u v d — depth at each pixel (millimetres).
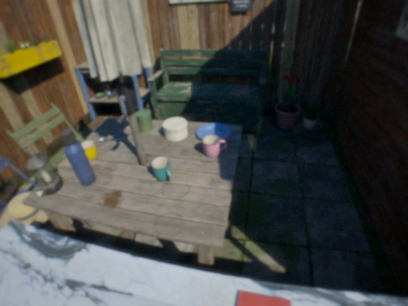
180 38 2551
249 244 1493
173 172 1030
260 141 2465
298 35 2251
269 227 1592
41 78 2164
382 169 1486
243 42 2433
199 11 2321
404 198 1217
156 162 999
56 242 757
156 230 783
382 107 1544
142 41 791
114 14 659
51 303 586
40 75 2146
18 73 1903
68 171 1066
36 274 657
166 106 2566
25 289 617
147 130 1307
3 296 596
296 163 2141
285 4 2098
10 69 1675
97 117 3164
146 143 1236
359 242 1420
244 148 2376
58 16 2241
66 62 2467
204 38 2495
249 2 2133
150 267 683
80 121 2839
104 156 1153
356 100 1997
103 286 632
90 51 750
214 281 640
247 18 2266
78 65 2615
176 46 2620
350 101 2130
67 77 2518
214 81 2799
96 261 699
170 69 2714
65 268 677
